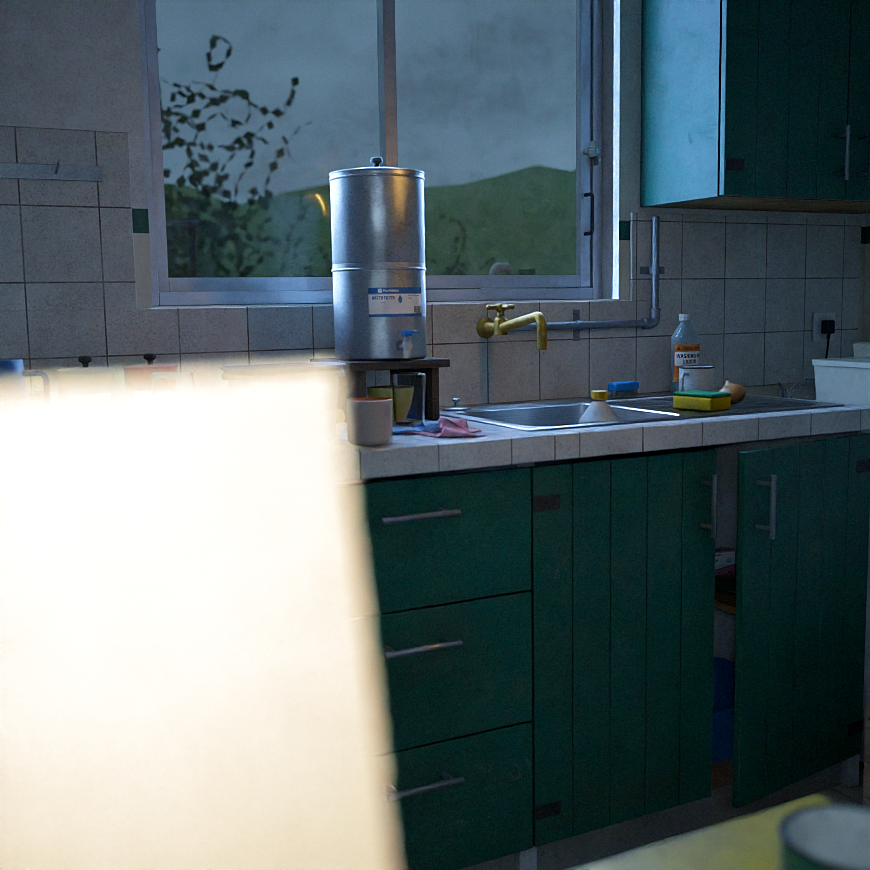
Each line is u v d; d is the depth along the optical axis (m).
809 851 0.683
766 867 0.768
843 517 2.363
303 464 0.257
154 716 0.226
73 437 0.217
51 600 0.211
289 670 0.251
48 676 0.210
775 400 2.567
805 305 3.071
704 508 2.197
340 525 0.264
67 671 0.213
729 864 0.773
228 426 0.243
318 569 0.259
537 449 1.983
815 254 3.069
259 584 0.247
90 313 2.172
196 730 0.233
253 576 0.246
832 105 2.633
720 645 2.868
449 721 1.967
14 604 0.206
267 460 0.250
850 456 2.358
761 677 2.237
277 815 0.247
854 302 3.160
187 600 0.233
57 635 0.212
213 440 0.240
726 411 2.365
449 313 2.548
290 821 0.249
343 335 2.225
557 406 2.539
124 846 0.219
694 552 2.197
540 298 2.754
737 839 0.809
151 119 2.304
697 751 2.257
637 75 2.737
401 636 1.903
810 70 2.589
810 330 3.090
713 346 2.930
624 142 2.739
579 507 2.052
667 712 2.207
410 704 1.926
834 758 2.428
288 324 2.367
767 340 3.018
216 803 0.235
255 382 0.249
